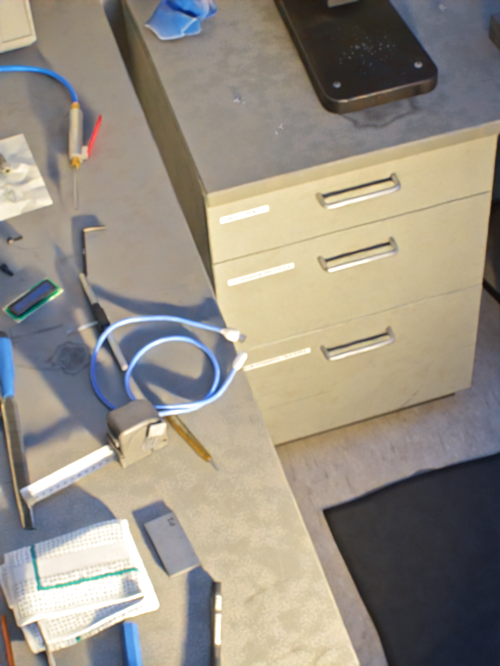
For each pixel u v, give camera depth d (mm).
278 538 1636
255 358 2459
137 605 1571
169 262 1927
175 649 1551
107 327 1842
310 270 2325
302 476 2763
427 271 2422
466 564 2607
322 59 2218
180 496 1682
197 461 1713
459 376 2698
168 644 1556
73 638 1554
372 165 2136
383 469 2763
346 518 2683
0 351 1808
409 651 2495
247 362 2460
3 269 1931
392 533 2656
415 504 2694
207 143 2151
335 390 2606
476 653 2489
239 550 1629
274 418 2613
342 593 2591
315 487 2745
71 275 1923
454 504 2689
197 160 2128
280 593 1589
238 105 2203
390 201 2256
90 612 1572
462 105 2175
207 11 2340
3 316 1882
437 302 2498
